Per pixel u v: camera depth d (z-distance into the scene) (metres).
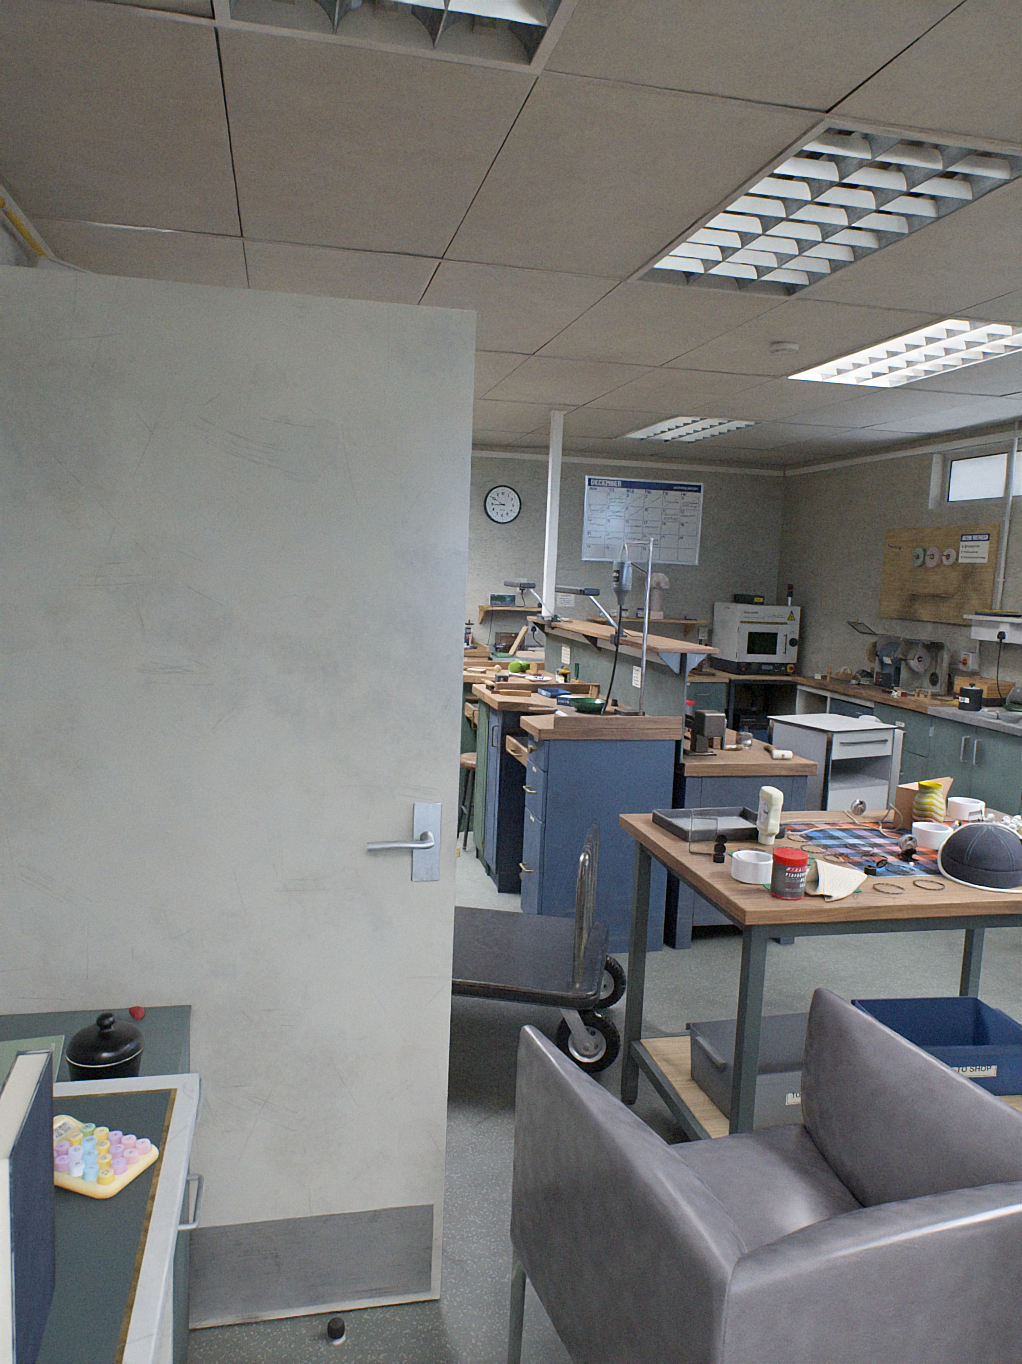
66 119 2.136
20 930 1.791
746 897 2.132
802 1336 1.186
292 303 1.757
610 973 3.442
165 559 1.765
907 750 5.498
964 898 2.186
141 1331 0.876
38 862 1.783
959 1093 1.623
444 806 1.932
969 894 2.216
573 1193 1.537
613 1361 1.407
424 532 1.858
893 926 2.190
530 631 7.731
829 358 4.134
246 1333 1.960
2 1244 0.744
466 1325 2.004
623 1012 3.460
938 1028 2.868
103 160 2.352
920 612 6.290
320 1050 1.940
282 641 1.827
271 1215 1.961
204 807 1.834
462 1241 2.253
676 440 6.981
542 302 3.444
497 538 7.618
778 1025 2.709
